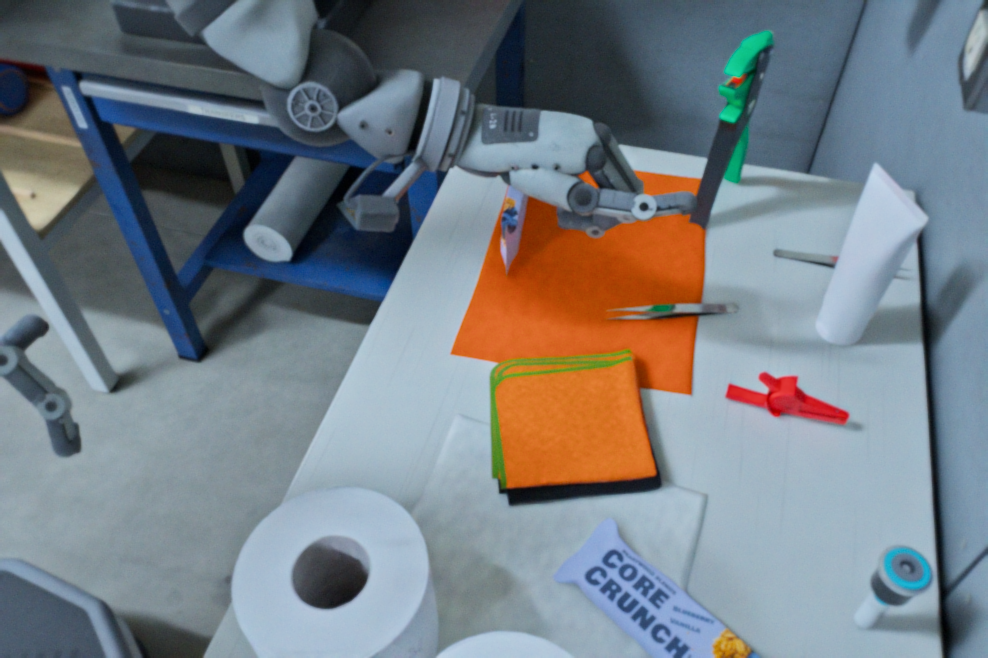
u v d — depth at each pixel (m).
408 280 0.771
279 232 1.669
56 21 1.244
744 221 0.817
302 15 0.533
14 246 1.447
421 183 1.255
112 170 1.430
